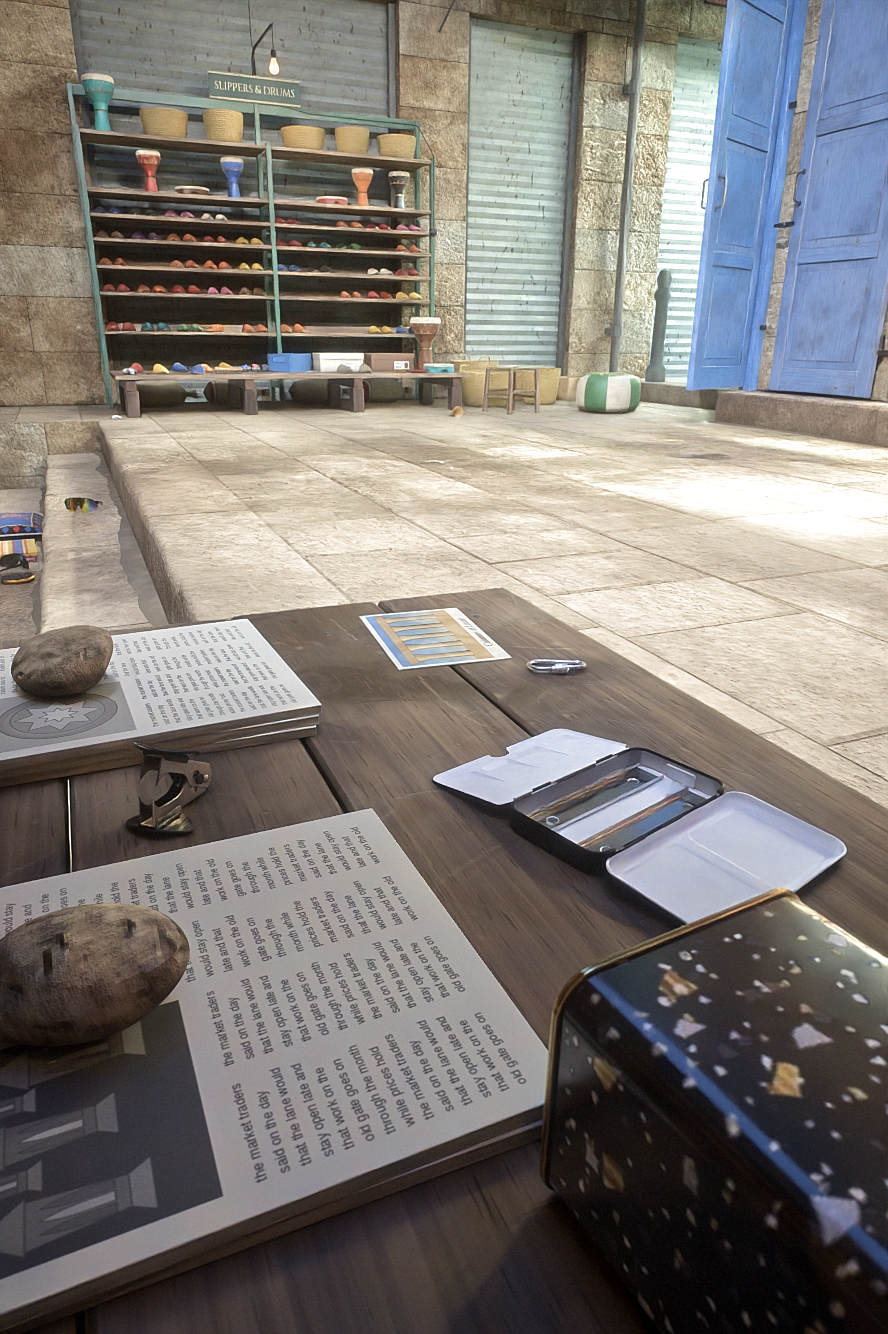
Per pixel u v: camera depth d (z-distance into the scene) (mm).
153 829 467
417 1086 300
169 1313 243
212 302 6406
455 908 416
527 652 752
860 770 1091
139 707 582
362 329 6704
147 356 6369
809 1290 178
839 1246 176
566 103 6919
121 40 5673
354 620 831
